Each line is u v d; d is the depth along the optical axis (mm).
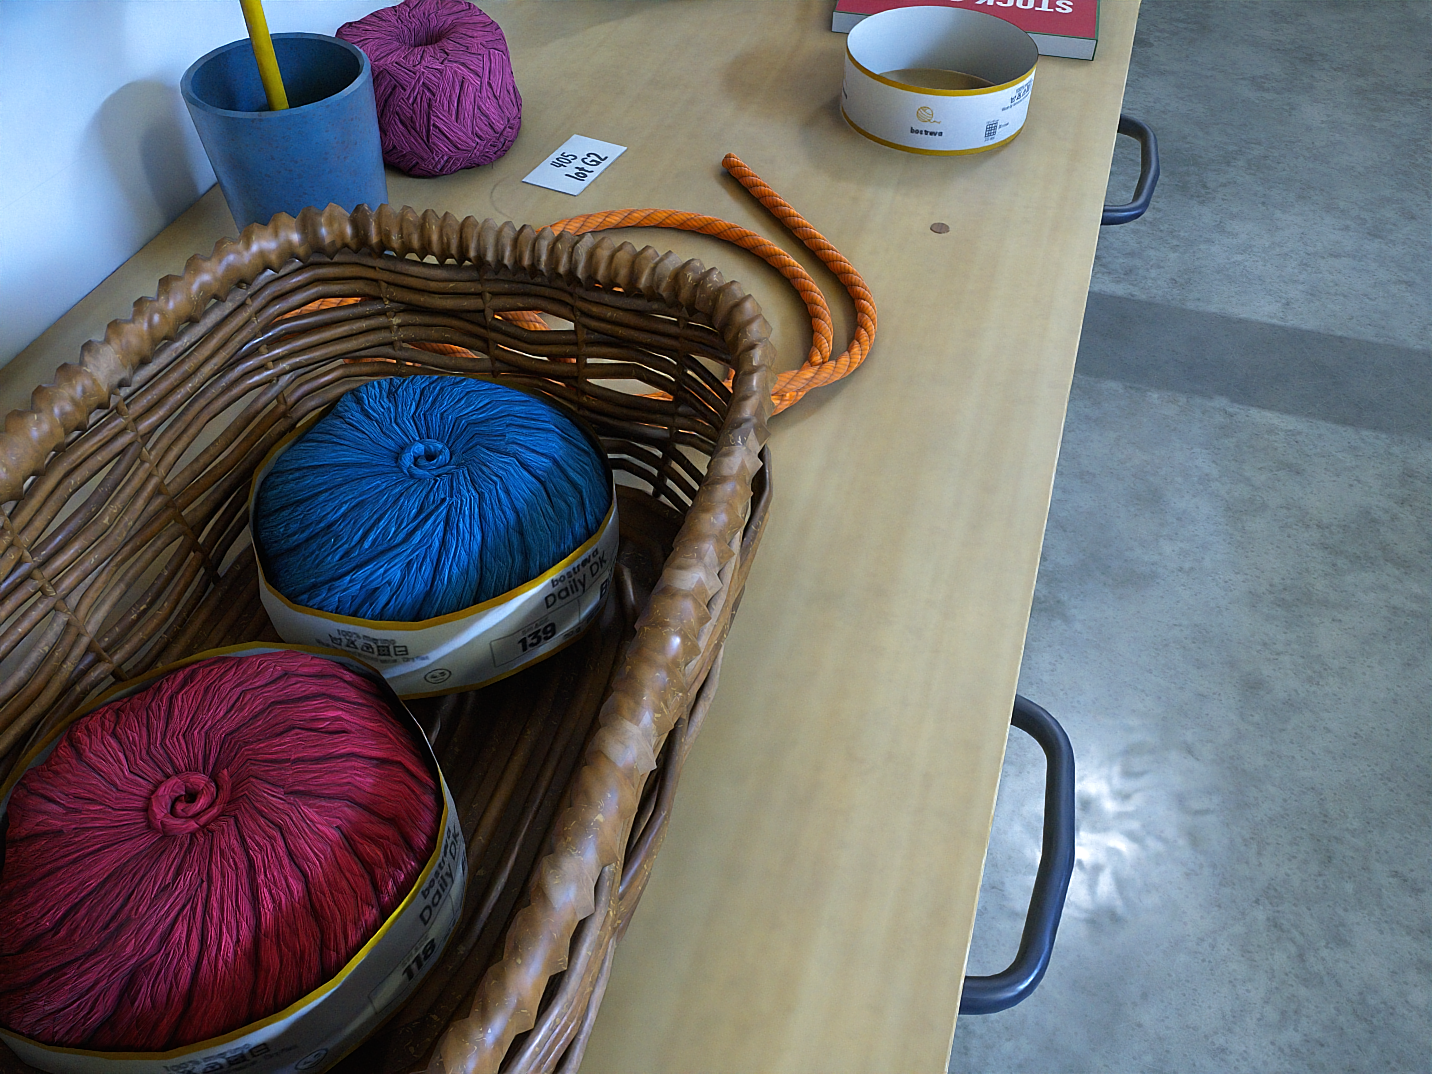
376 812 261
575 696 360
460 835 284
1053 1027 1146
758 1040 298
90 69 490
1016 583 403
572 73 657
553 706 359
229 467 389
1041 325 502
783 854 333
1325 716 1396
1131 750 1362
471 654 325
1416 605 1515
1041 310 509
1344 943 1206
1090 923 1219
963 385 474
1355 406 1782
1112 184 2213
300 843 252
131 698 288
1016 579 404
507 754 347
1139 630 1483
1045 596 1520
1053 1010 1157
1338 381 1822
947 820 341
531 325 408
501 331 401
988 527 420
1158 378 1824
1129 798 1319
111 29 495
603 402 407
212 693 275
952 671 377
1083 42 666
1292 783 1334
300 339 402
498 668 335
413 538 313
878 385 474
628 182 578
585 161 590
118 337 336
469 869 321
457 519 318
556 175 581
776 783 348
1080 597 1520
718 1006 303
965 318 505
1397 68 2549
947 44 651
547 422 347
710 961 312
